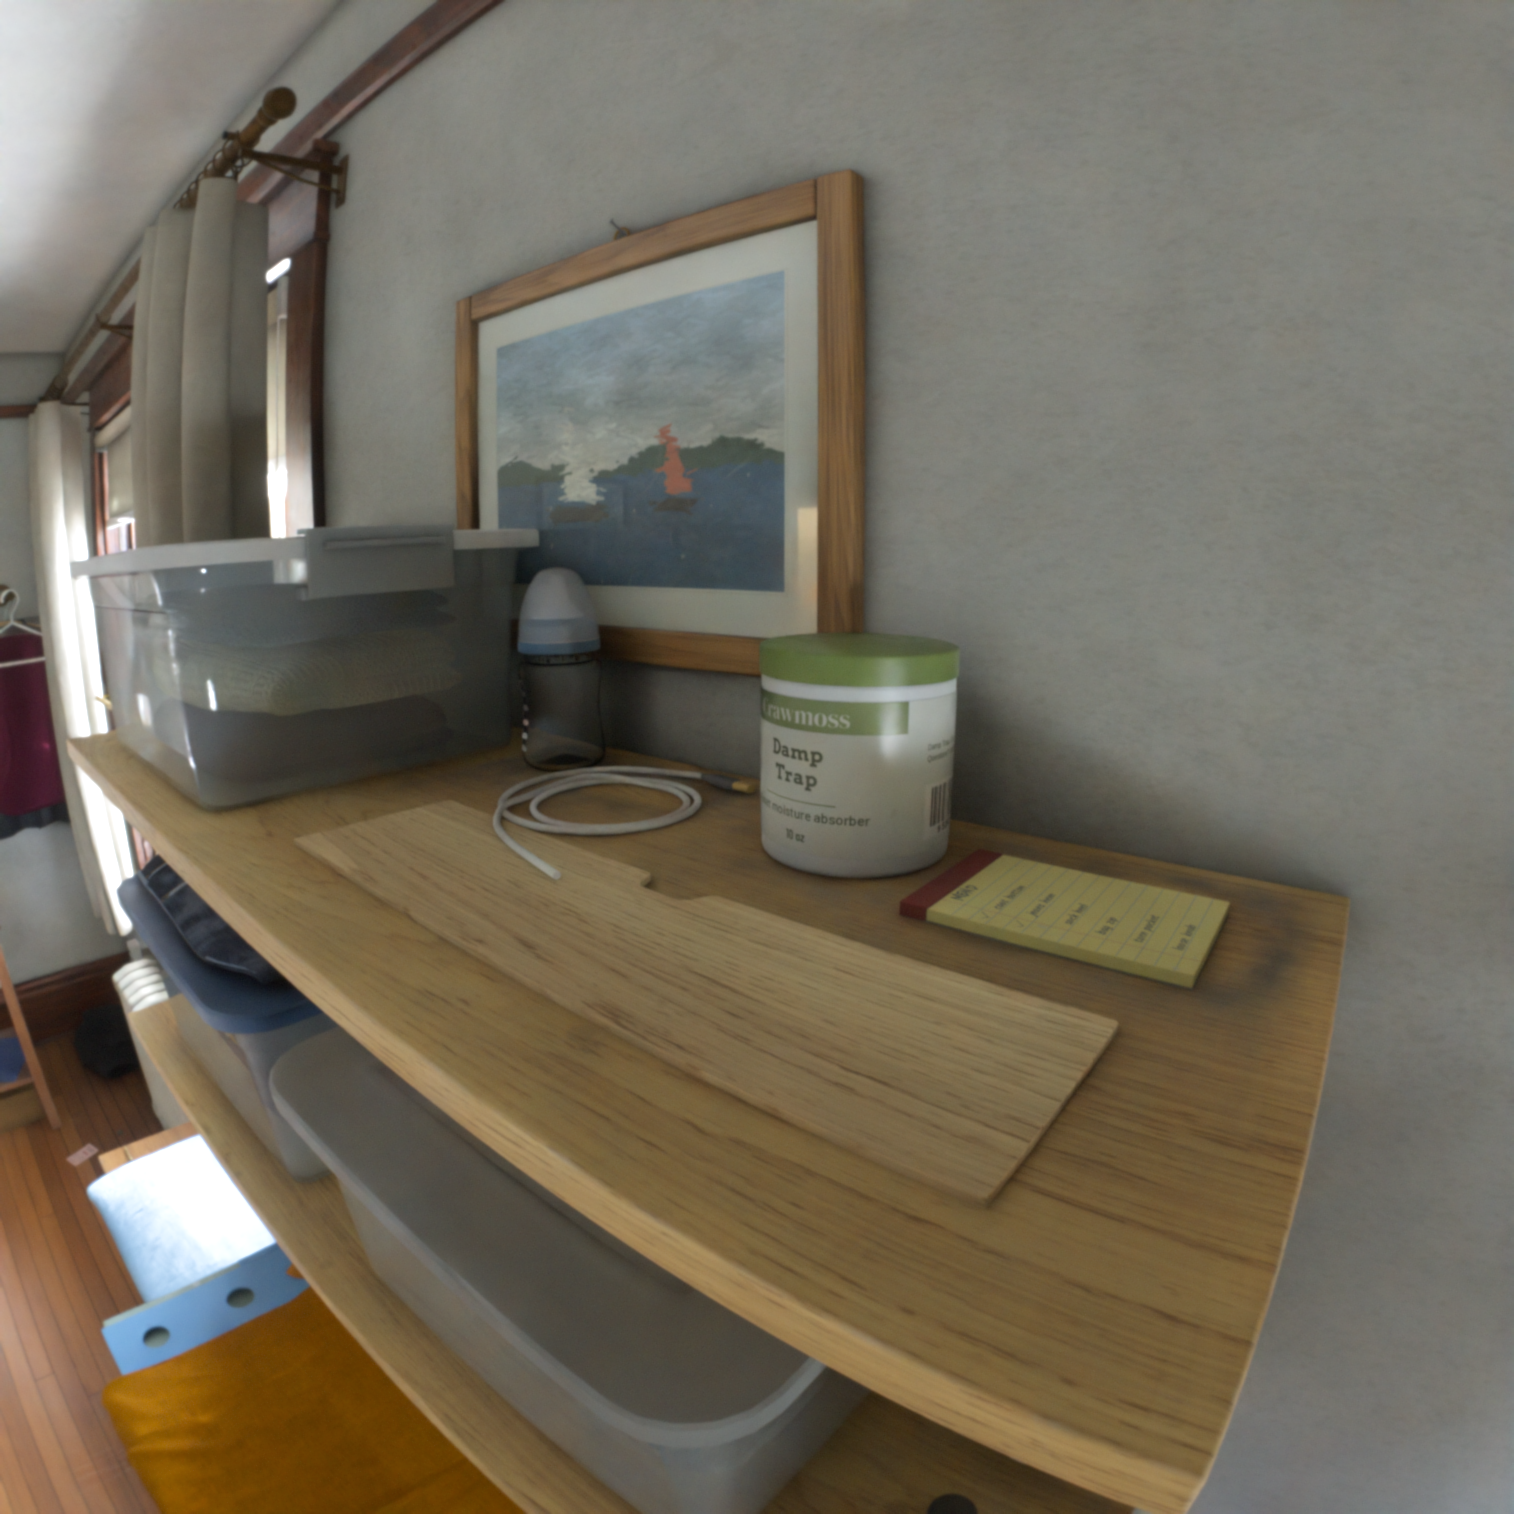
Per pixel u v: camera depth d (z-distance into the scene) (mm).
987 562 511
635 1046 296
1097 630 476
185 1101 705
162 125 1112
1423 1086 388
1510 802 347
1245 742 434
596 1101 263
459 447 794
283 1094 467
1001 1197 217
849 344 519
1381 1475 400
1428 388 339
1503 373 313
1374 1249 410
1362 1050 410
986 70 438
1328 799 409
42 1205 1785
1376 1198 408
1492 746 350
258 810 552
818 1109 255
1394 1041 398
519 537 680
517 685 824
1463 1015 372
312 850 469
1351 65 313
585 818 551
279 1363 803
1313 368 374
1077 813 503
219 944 623
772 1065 279
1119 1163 226
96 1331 1429
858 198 502
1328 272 356
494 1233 378
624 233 638
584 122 648
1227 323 396
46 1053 2510
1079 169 422
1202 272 397
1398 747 382
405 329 861
